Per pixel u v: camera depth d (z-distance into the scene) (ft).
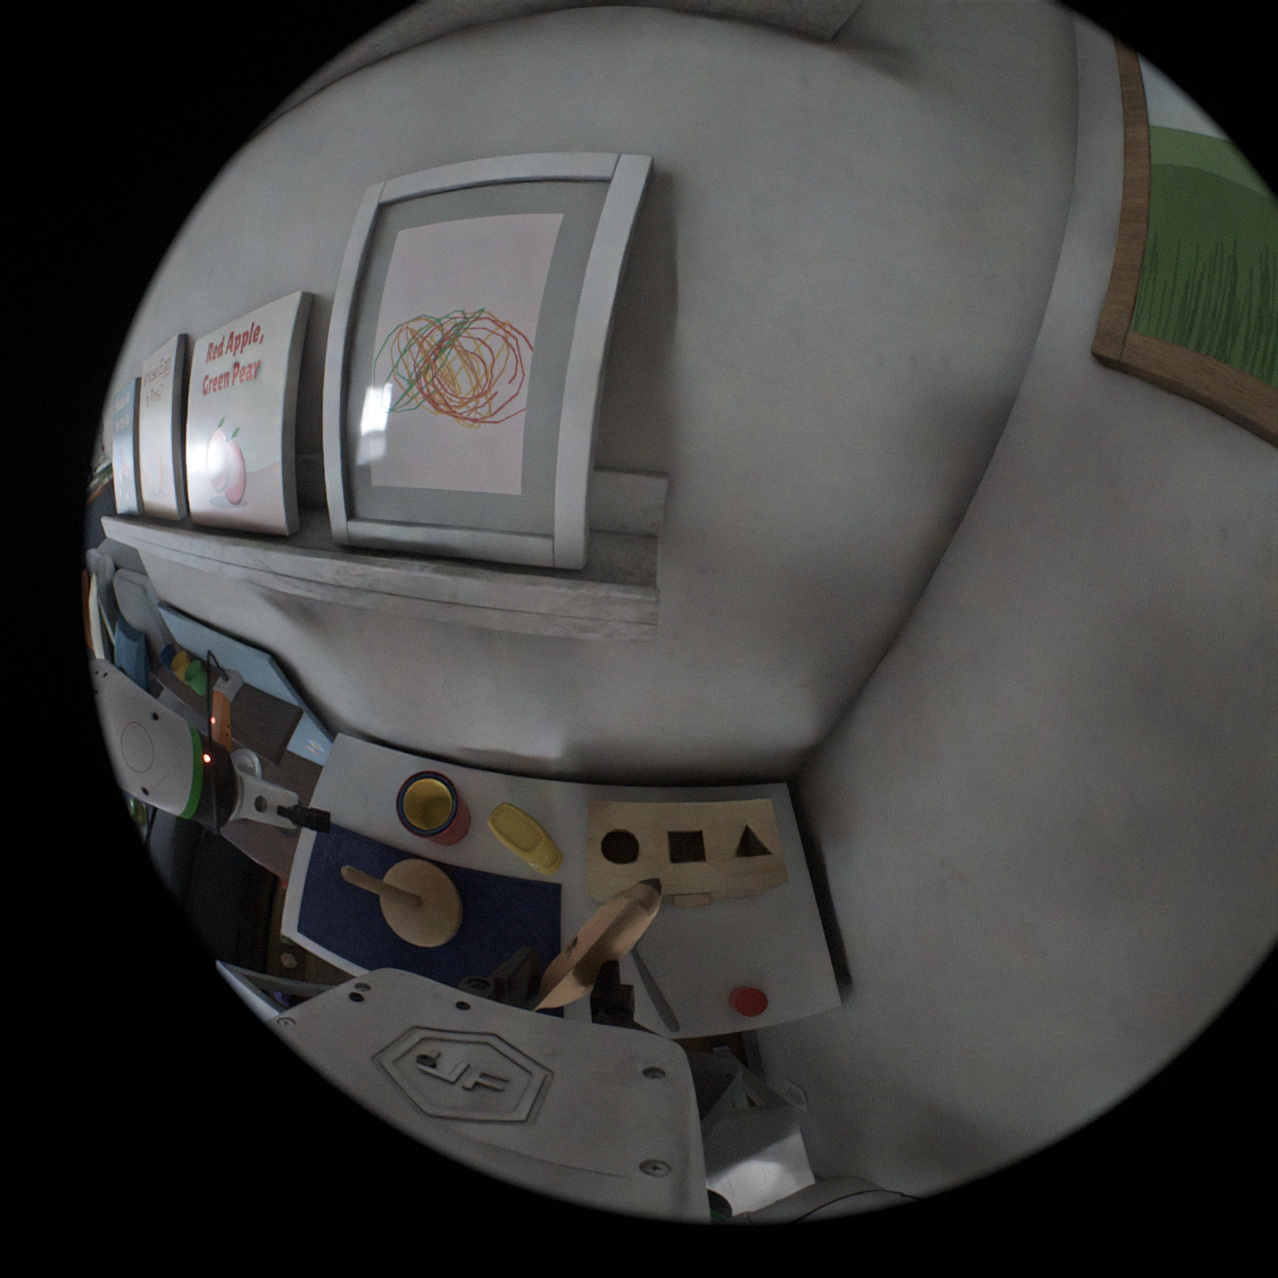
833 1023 0.903
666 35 0.196
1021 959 0.422
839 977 1.027
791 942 1.087
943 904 0.744
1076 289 0.521
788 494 0.879
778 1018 0.778
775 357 0.686
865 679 1.397
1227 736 0.223
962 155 0.397
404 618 0.900
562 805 1.404
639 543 0.815
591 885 0.919
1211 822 0.189
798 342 0.672
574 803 1.430
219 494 0.337
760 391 0.725
